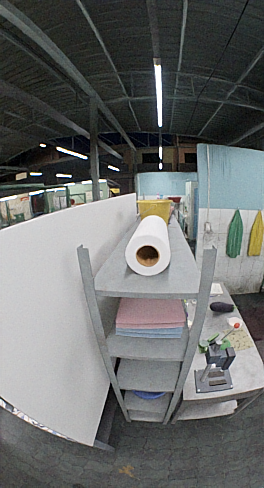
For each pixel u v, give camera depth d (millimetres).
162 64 2044
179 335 619
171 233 1031
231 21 608
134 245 519
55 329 361
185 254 701
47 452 472
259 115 2747
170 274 544
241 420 742
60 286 408
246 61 1345
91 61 1951
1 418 637
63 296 419
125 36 1306
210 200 2391
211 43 1206
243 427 658
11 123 4209
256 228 2324
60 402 293
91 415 441
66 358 384
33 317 289
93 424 432
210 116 4121
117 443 707
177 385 598
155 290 460
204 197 2392
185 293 438
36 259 319
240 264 2614
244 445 462
